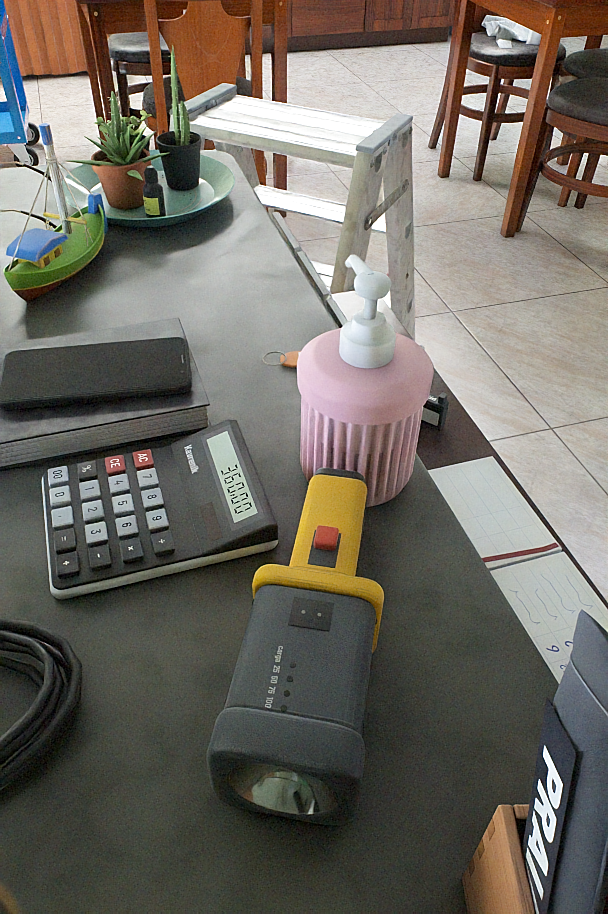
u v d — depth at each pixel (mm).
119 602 458
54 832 357
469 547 495
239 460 518
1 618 421
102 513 490
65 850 351
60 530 486
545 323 2258
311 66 4344
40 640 417
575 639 243
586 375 2058
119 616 451
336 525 426
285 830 359
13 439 530
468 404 1954
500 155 3307
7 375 572
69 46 4006
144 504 497
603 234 2722
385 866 347
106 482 520
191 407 560
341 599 385
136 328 641
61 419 547
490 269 2511
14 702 407
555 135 3511
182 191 916
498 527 707
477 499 735
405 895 338
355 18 4498
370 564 483
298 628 371
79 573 459
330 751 322
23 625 418
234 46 2124
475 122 3636
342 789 326
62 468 522
